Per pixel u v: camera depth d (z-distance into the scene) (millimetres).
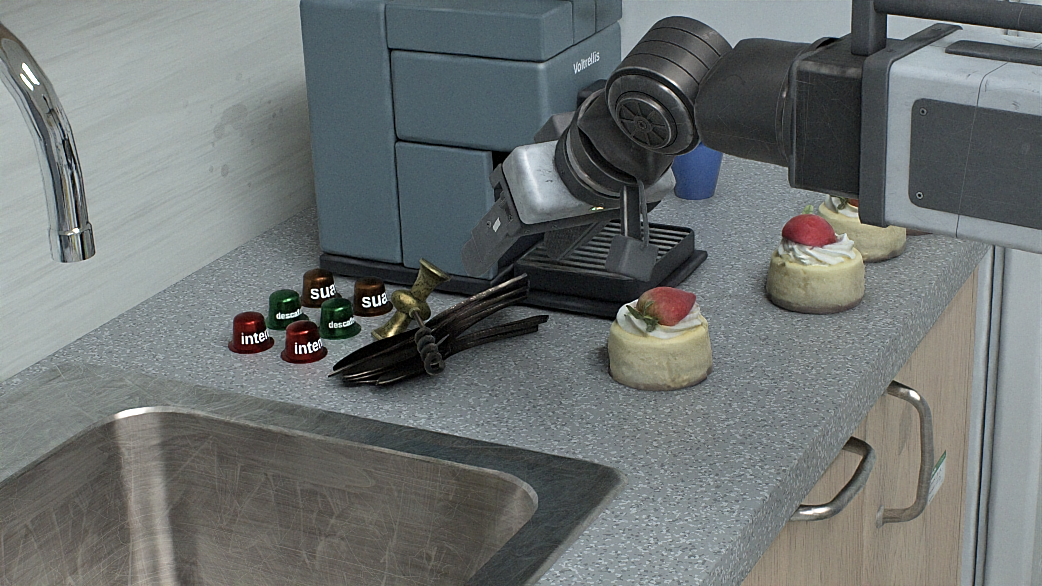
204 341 1469
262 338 1448
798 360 1388
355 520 1303
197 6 1598
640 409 1321
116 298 1554
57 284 1484
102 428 1336
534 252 1528
